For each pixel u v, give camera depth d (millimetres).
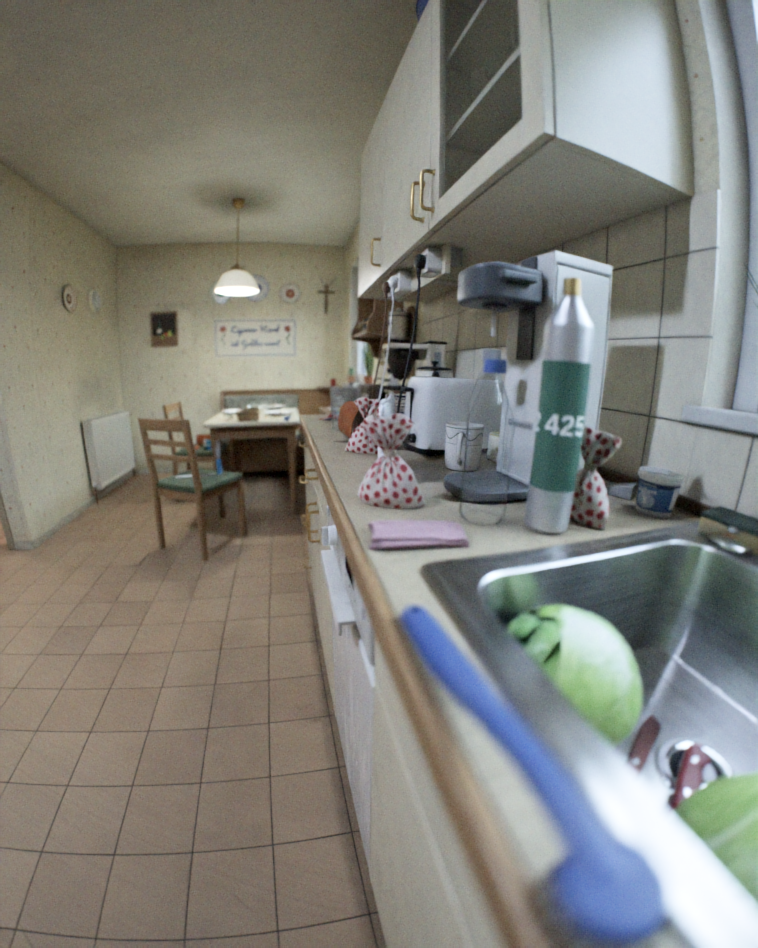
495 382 913
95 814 731
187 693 1202
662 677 418
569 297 398
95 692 1134
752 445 452
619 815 134
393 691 354
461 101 724
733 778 182
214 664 1360
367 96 1453
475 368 1302
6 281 1755
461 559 396
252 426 2657
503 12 501
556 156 451
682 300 538
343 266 3919
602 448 474
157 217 2727
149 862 649
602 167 456
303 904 613
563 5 339
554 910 100
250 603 1784
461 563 388
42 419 2272
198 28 948
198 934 521
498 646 264
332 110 1562
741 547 393
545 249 863
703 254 482
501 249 903
